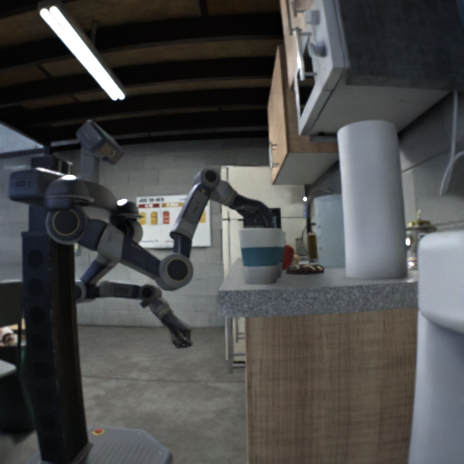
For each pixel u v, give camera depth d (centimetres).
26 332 91.3
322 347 46.1
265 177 272.1
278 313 46.7
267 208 102.1
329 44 66.5
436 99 77.6
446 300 26.9
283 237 65.3
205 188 94.8
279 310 46.8
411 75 64.1
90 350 300.8
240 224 270.7
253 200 100.7
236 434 154.6
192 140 417.5
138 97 349.0
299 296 46.7
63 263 99.8
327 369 45.8
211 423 166.9
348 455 44.6
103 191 98.6
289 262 87.1
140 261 80.4
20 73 275.3
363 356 45.6
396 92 75.7
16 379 145.1
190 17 224.6
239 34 220.6
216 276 405.1
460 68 63.6
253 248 54.3
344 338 46.0
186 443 146.5
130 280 410.8
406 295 45.8
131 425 162.8
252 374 46.4
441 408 29.9
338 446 44.8
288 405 45.8
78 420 98.7
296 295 46.8
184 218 89.1
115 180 419.8
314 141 110.5
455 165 76.6
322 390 45.6
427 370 30.6
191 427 162.6
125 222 115.7
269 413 45.8
